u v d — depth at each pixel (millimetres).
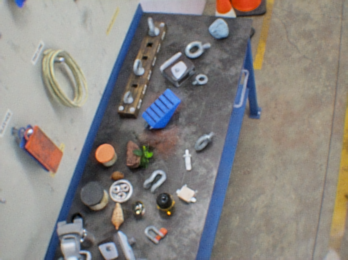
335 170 2557
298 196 2533
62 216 1781
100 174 1882
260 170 2655
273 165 2653
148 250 1689
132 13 2072
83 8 1656
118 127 1973
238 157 2723
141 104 2001
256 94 2676
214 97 1946
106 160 1838
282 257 2390
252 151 2723
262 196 2579
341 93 2780
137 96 1973
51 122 1567
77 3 1610
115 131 1966
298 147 2673
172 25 2185
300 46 3007
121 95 2049
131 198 1804
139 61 1997
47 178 1586
